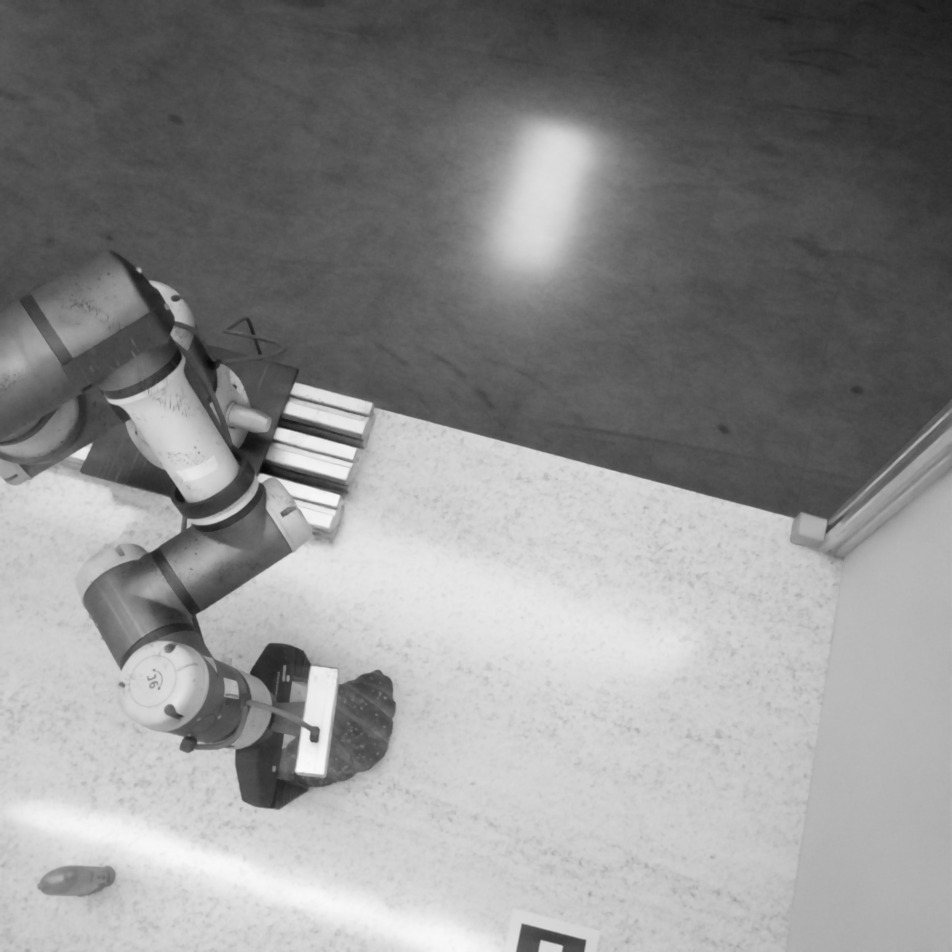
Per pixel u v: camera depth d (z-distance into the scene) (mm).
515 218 2297
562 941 949
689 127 2401
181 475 763
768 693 1038
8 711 1020
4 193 2302
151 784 996
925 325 2208
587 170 2349
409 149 2364
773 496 2053
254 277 2228
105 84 2423
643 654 1051
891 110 2429
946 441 824
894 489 922
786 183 2344
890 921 746
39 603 1062
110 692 1029
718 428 2108
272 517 803
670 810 994
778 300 2226
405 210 2300
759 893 967
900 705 834
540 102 2422
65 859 969
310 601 1067
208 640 1050
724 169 2356
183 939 945
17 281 2216
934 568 840
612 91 2438
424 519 1103
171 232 2269
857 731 916
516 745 1015
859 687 941
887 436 2107
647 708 1031
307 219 2287
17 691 1028
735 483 2062
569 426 2105
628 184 2336
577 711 1029
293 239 2267
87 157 2342
